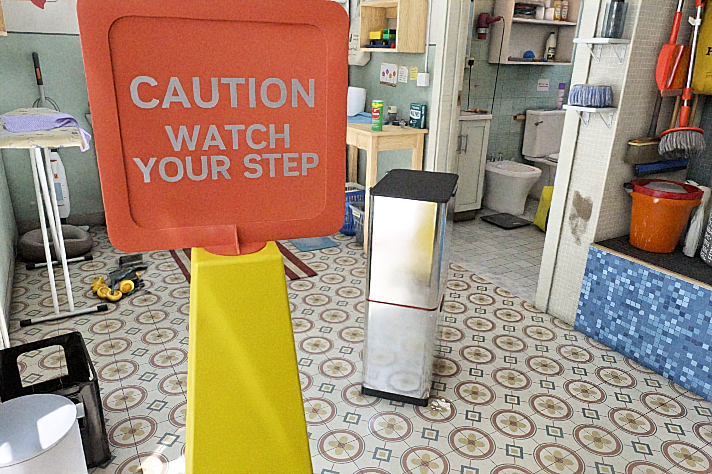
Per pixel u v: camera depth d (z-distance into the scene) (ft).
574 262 8.082
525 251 11.427
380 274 5.862
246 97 1.714
